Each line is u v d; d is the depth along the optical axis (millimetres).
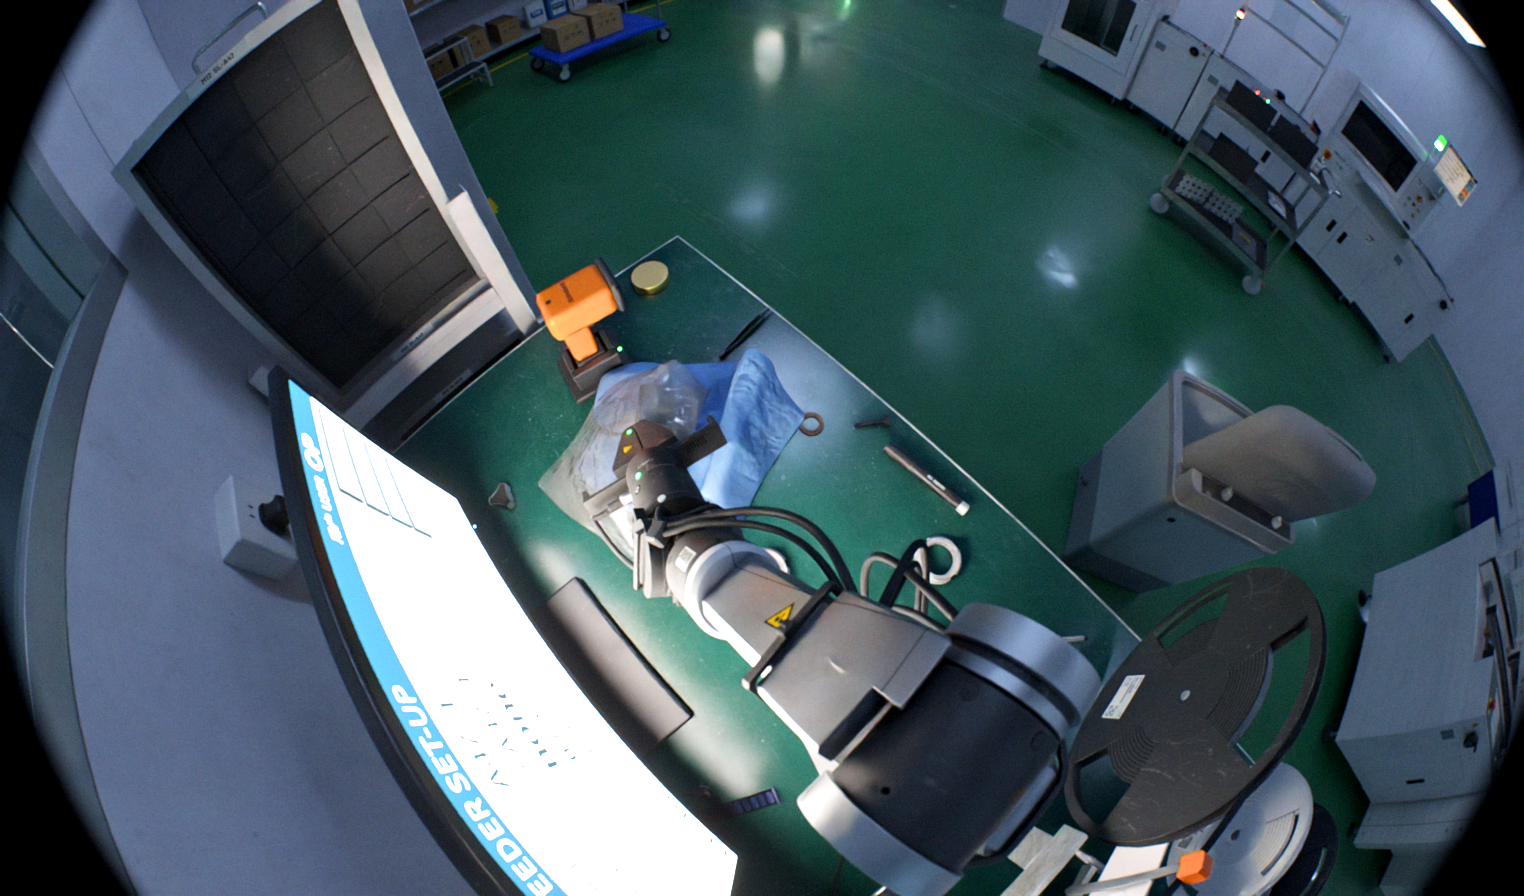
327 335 528
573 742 309
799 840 422
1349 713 748
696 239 1861
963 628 146
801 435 651
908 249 1849
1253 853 170
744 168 2088
